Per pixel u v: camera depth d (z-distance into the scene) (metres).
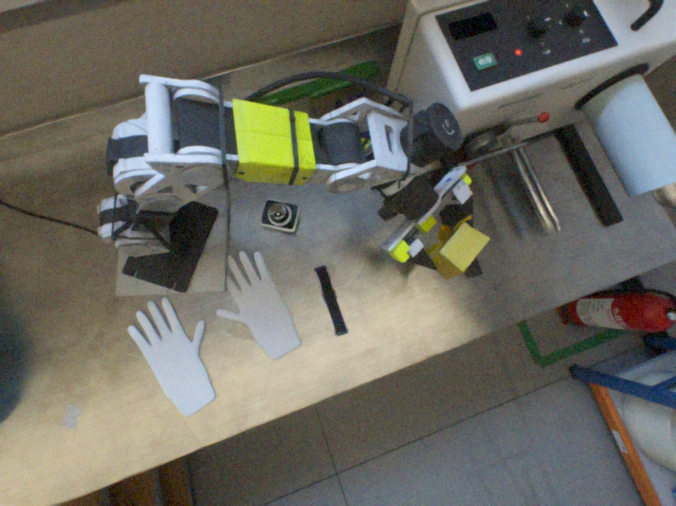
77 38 0.445
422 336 0.565
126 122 0.264
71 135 0.592
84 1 0.406
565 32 0.409
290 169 0.281
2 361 0.533
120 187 0.272
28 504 0.497
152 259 0.549
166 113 0.233
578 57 0.403
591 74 0.424
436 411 1.295
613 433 1.228
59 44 0.445
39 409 0.522
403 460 1.257
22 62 0.450
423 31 0.414
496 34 0.404
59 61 0.467
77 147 0.606
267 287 0.565
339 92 0.632
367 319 0.567
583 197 0.624
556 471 1.270
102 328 0.548
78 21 0.426
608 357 1.358
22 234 0.572
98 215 0.583
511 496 1.248
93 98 0.547
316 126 0.313
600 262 0.601
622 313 1.090
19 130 0.544
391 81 0.560
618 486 1.268
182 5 0.452
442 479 1.250
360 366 0.552
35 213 0.580
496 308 0.579
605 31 0.411
